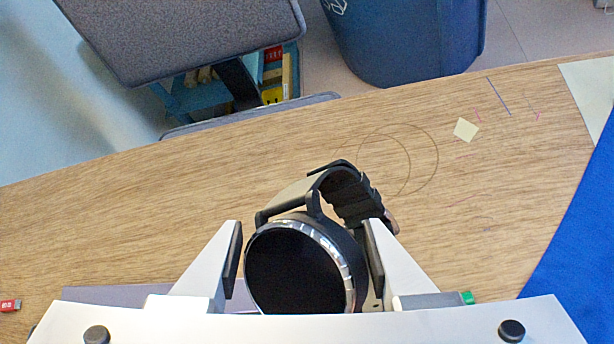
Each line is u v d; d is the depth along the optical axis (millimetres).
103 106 844
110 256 378
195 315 78
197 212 369
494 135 314
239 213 354
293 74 1406
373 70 1217
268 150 379
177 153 416
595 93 298
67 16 587
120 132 894
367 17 1002
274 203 146
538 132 302
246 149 388
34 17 646
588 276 230
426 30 1006
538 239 263
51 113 683
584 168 274
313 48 1502
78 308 77
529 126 307
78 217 421
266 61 1467
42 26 669
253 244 136
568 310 228
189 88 1052
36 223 445
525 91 323
